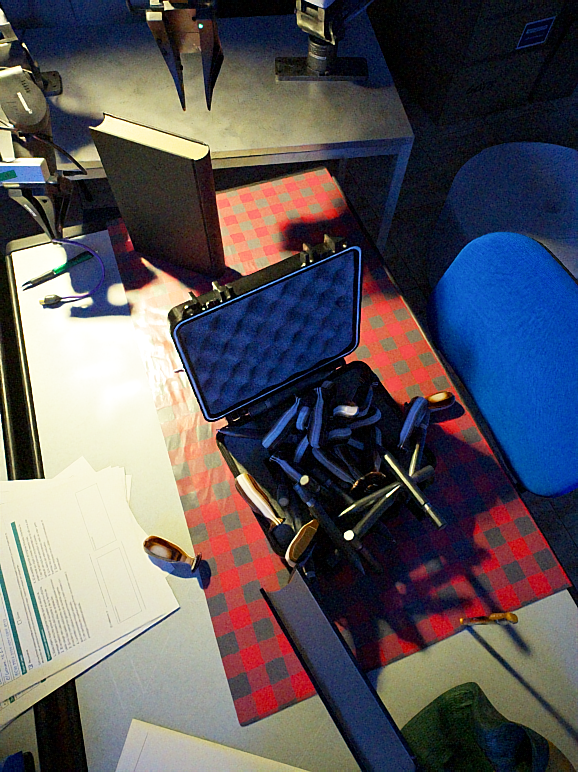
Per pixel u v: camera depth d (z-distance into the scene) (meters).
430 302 0.952
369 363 0.764
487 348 0.860
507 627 0.599
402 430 0.611
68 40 1.089
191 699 0.559
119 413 0.718
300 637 0.380
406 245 1.857
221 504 0.659
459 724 0.546
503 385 0.846
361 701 0.363
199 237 0.751
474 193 1.557
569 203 1.528
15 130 0.680
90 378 0.743
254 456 0.617
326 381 0.634
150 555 0.613
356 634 0.592
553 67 2.130
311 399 0.655
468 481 0.681
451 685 0.570
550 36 2.054
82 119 0.967
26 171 0.659
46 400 0.725
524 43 2.004
